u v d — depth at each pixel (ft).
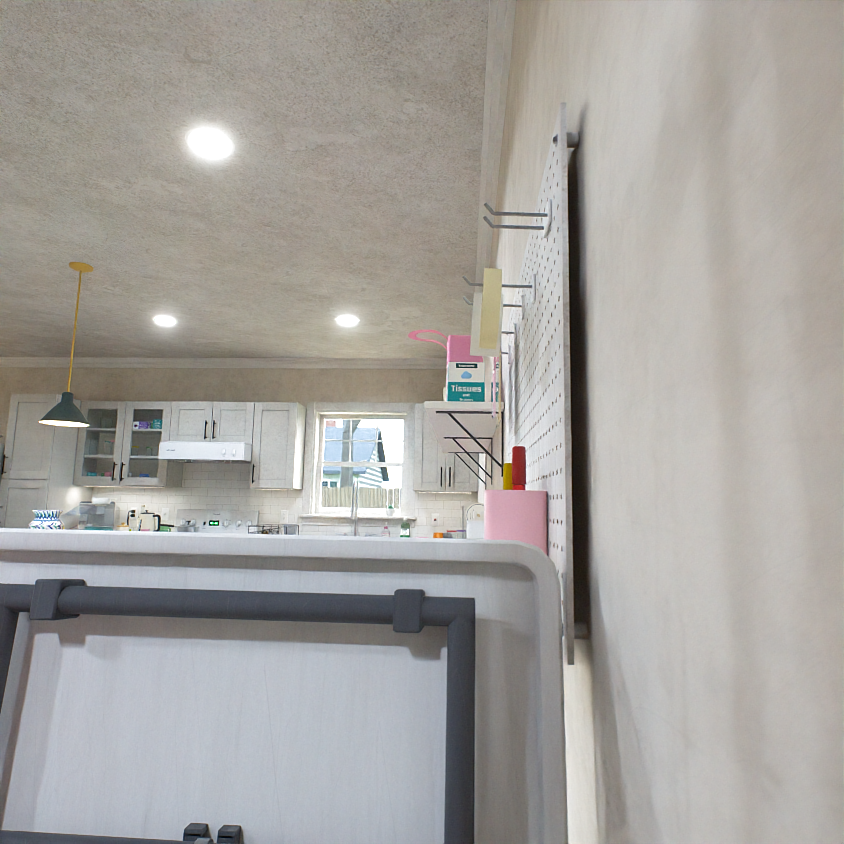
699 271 0.981
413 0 5.200
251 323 14.701
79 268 11.179
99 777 1.750
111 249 10.507
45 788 1.752
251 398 18.254
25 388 18.793
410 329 14.943
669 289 1.125
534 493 2.194
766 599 0.753
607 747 1.567
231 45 5.754
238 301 13.105
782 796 0.711
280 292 12.492
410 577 1.835
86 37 5.689
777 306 0.734
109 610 1.757
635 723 1.316
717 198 0.913
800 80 0.688
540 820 1.631
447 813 1.574
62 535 1.867
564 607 1.818
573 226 2.148
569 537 1.803
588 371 1.860
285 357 18.076
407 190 8.343
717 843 0.889
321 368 18.238
